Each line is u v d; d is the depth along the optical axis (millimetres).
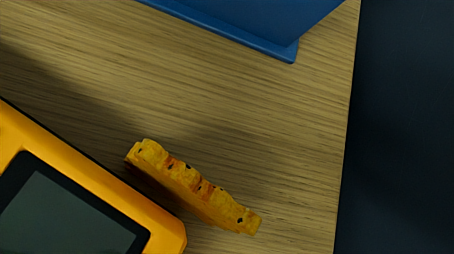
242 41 166
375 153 292
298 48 179
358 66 342
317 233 166
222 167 157
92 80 145
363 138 310
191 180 105
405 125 269
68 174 103
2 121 99
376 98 307
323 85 180
